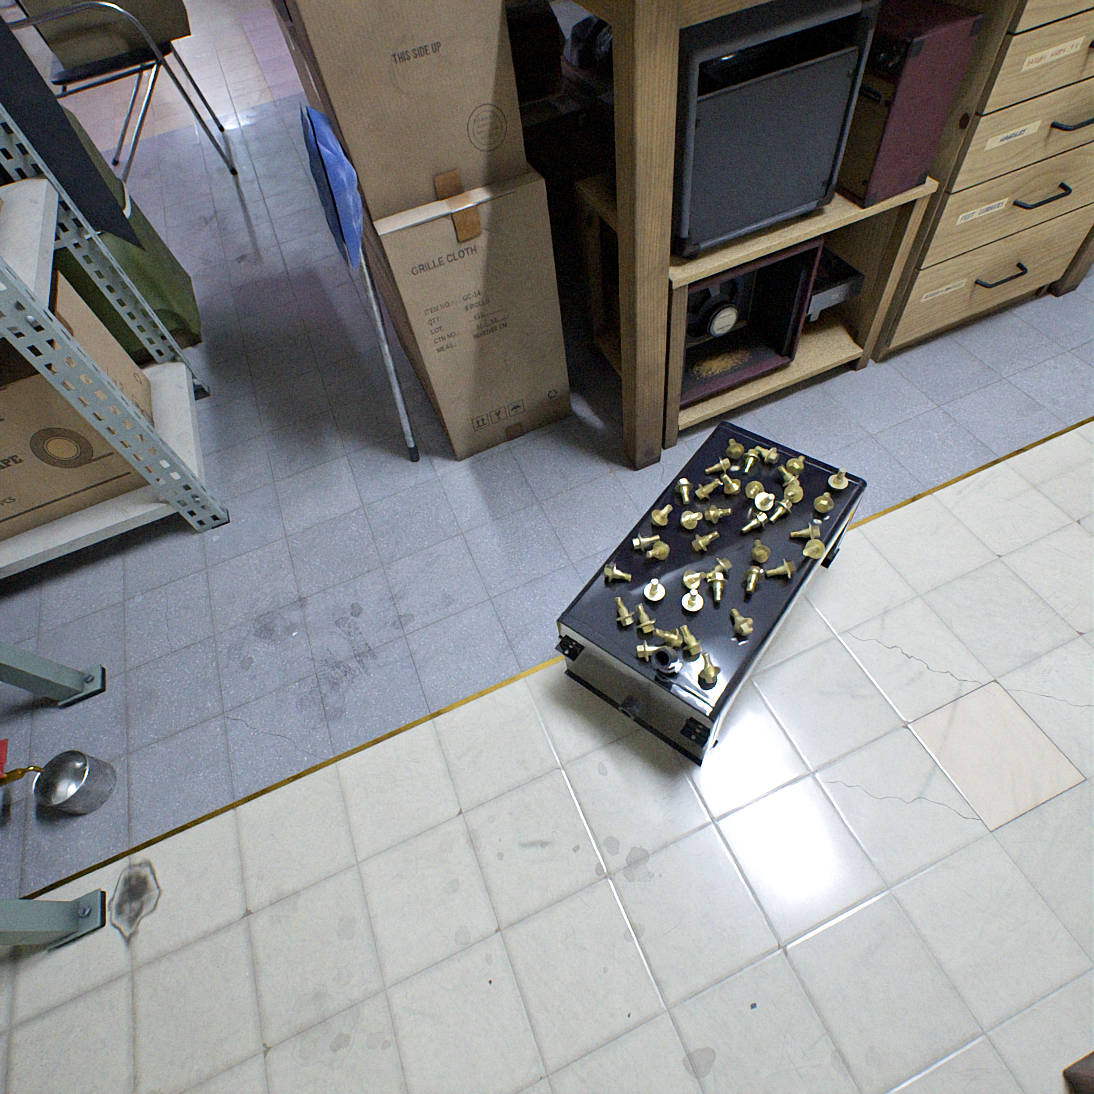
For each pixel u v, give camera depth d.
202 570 1.515
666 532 1.146
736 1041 0.917
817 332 1.638
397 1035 0.966
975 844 1.021
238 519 1.594
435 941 1.030
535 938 1.016
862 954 0.957
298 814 1.168
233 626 1.416
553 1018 0.956
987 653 1.192
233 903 1.096
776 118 1.053
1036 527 1.330
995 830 1.029
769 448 1.229
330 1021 0.985
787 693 1.192
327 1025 0.983
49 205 1.325
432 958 1.017
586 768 1.156
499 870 1.078
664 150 0.954
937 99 1.121
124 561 1.559
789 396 1.619
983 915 0.968
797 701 1.182
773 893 1.014
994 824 1.034
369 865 1.105
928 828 1.041
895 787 1.081
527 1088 0.914
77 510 1.501
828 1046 0.903
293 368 1.913
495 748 1.196
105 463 1.441
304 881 1.103
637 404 1.355
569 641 1.114
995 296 1.607
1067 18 1.079
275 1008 1.003
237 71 3.412
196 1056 0.979
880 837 1.042
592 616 1.068
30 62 1.276
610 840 1.085
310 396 1.831
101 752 1.281
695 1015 0.939
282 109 3.047
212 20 3.978
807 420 1.567
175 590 1.491
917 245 1.393
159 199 2.653
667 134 0.937
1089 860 0.992
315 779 1.201
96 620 1.468
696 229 1.153
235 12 4.019
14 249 1.206
